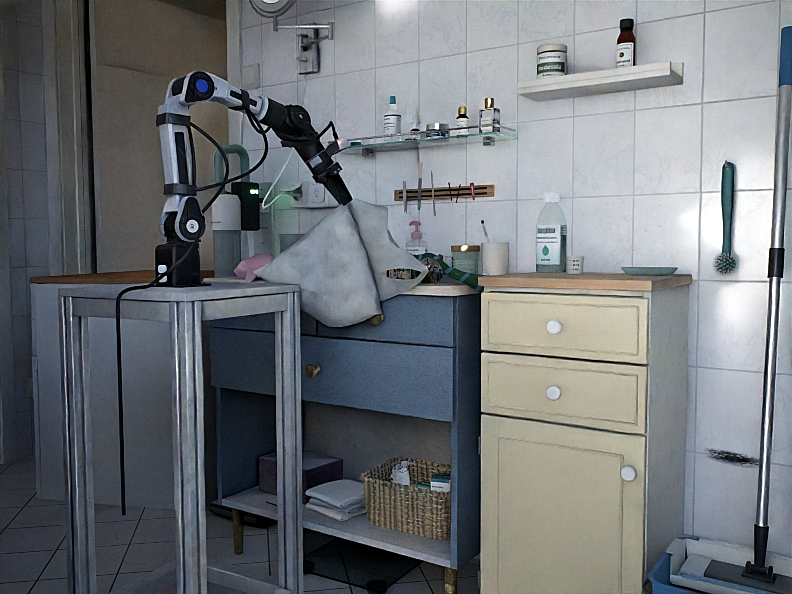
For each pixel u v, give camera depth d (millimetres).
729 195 1637
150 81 3397
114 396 2534
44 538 2278
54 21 3071
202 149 3647
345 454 2325
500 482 1653
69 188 3144
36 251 3153
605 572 1528
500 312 1631
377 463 2256
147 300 1388
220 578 1728
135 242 3363
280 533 1630
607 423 1510
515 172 1961
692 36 1696
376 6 2179
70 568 1520
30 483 2808
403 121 2149
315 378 1882
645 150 1770
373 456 2263
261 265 2048
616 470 1503
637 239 1792
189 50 3564
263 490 2189
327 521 1953
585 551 1550
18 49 3061
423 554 1749
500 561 1664
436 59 2076
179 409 1347
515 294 1608
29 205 3121
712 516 1731
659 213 1759
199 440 1360
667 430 1604
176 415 1347
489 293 1644
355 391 1812
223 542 2241
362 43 2215
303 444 2417
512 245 1978
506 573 1657
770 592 1434
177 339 1338
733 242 1672
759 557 1473
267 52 2430
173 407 1349
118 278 2502
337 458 2183
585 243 1865
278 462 1621
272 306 1536
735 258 1672
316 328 1873
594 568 1541
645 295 1470
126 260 3329
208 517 2448
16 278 3086
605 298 1497
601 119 1825
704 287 1712
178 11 3506
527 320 1596
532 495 1611
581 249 1872
